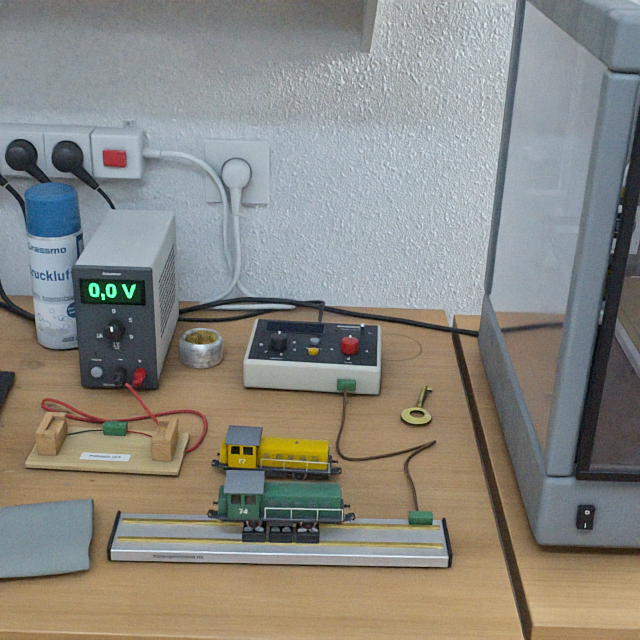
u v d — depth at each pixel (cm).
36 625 80.0
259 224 132.0
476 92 123.9
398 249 133.4
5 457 101.2
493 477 101.9
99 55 122.4
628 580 87.2
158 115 125.7
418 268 134.6
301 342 117.7
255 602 83.2
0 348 122.4
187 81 123.7
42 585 84.2
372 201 130.4
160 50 122.1
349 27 120.6
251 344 117.0
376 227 132.0
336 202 130.6
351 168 128.5
